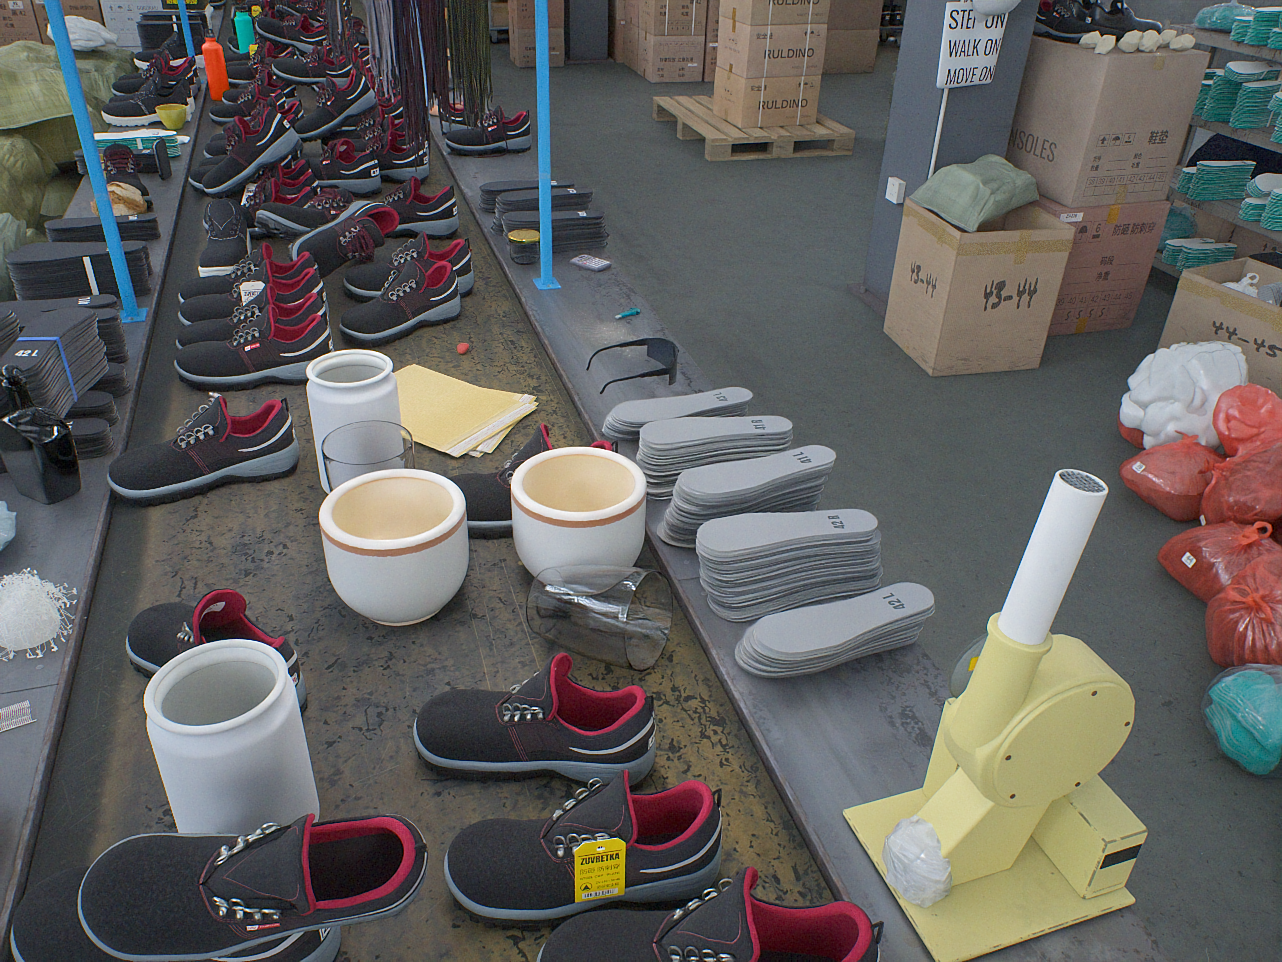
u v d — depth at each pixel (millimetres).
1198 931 1904
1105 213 4000
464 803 1160
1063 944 1037
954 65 3715
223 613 1267
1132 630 2640
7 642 1346
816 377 3841
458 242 2410
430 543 1323
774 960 977
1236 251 4771
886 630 1362
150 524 1600
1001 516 3075
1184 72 3804
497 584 1502
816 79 6603
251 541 1571
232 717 1117
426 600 1365
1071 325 4250
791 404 3647
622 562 1440
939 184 3787
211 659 1055
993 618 938
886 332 4202
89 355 1850
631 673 1351
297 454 1736
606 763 1152
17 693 1282
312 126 3331
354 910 847
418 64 2149
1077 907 1061
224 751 970
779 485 1583
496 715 1174
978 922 1041
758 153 6550
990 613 2678
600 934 944
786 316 4333
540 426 1572
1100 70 3711
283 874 808
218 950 853
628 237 5129
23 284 2264
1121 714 991
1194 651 2579
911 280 3952
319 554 1549
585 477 1549
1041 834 1114
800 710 1304
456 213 2770
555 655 1145
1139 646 2587
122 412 1900
